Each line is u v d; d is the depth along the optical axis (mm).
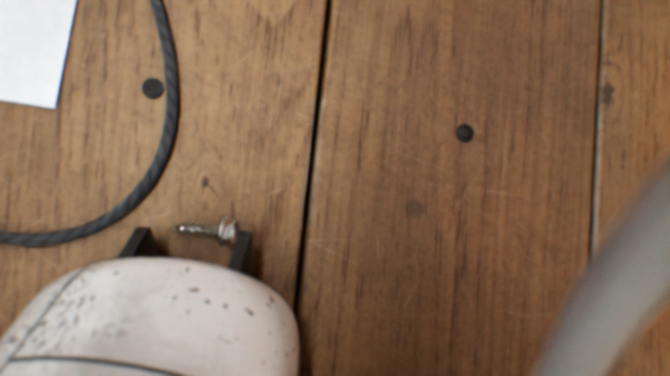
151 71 155
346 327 160
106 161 150
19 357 84
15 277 143
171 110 151
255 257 156
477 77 176
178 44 157
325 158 163
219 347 90
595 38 186
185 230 148
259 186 158
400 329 163
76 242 147
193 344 88
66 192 148
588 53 185
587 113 183
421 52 173
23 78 147
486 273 170
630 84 188
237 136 158
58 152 148
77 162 149
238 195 157
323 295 159
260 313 103
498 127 176
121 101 153
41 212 146
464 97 174
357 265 162
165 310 92
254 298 105
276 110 161
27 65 147
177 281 100
